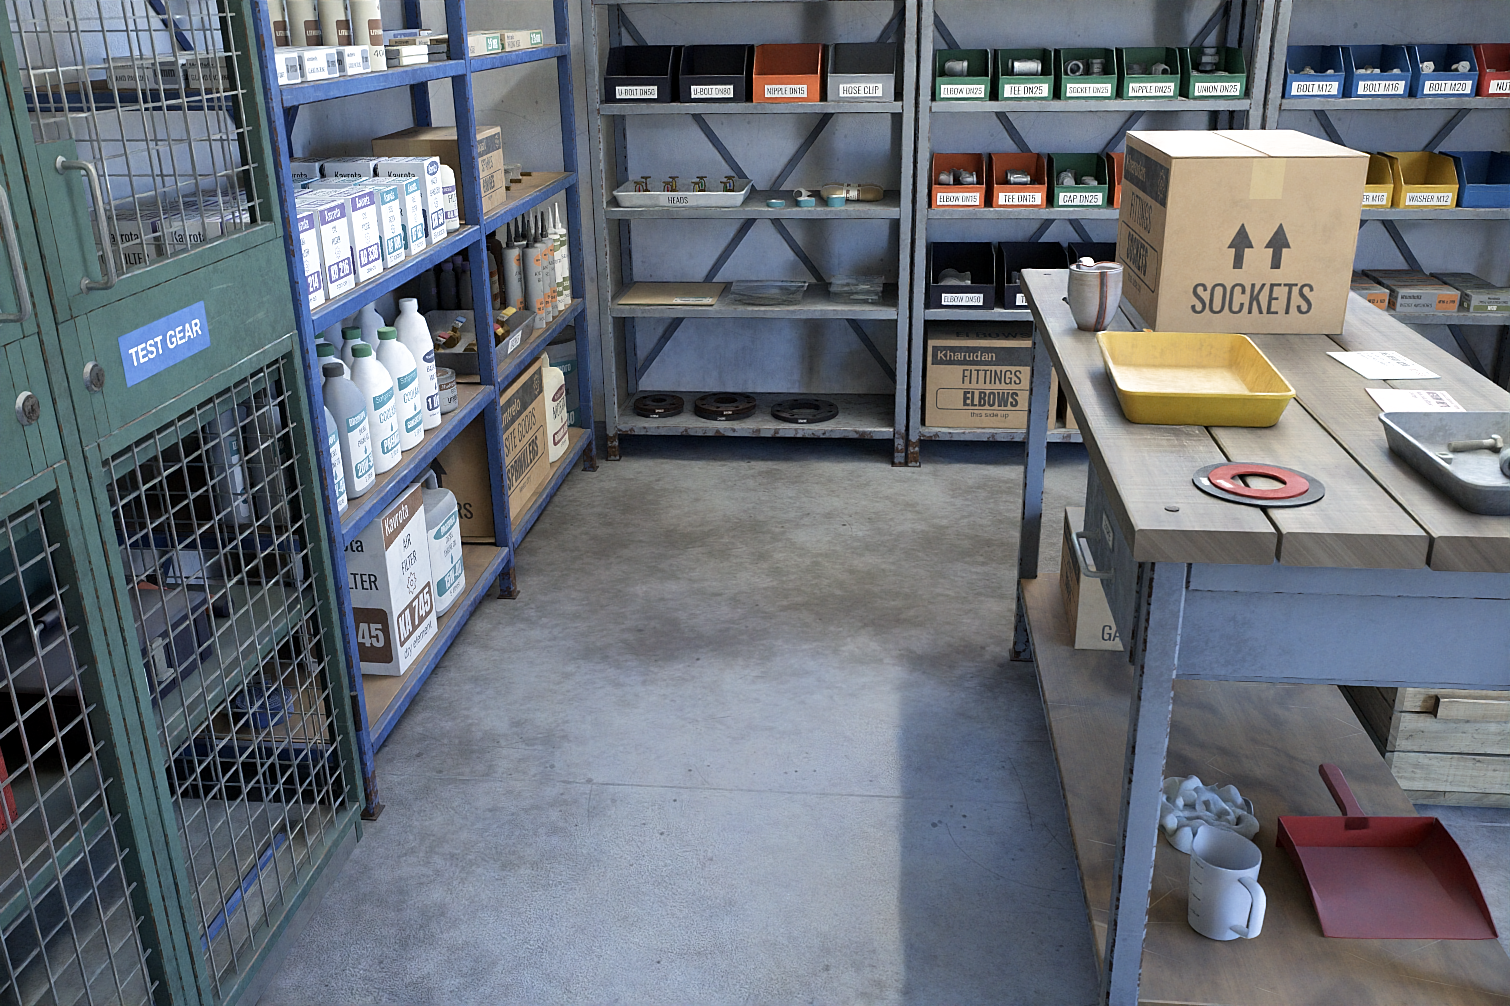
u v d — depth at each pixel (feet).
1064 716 7.513
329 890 7.172
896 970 6.520
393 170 8.646
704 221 14.106
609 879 7.226
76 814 4.807
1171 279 6.941
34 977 6.186
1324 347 6.734
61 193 4.591
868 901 7.018
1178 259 6.900
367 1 7.717
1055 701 7.673
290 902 6.526
